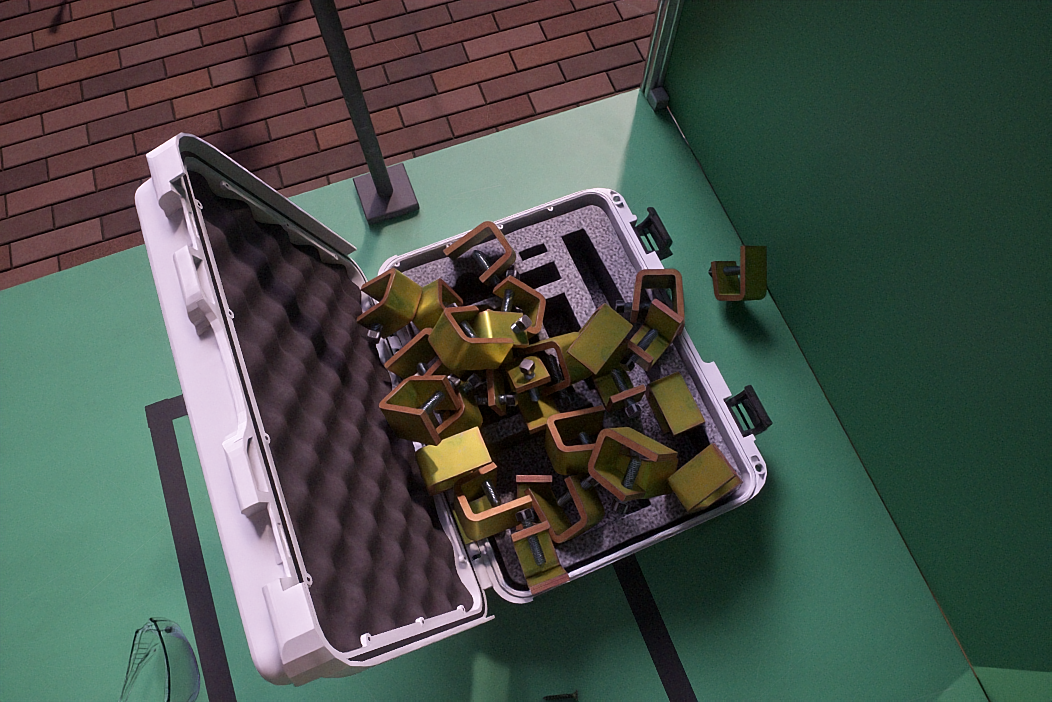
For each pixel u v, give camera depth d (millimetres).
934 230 497
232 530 383
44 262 1574
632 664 633
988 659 604
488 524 573
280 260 546
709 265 773
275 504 374
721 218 793
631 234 710
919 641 640
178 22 1819
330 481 457
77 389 720
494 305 684
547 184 808
